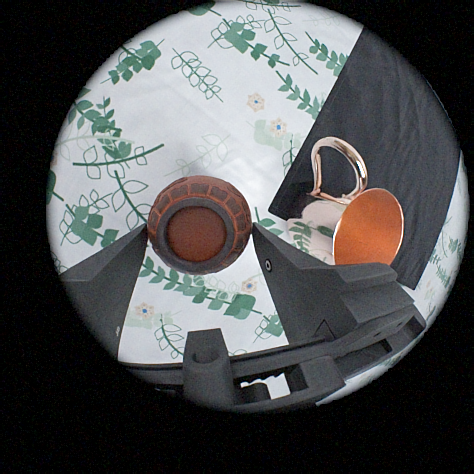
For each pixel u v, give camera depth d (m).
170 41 0.154
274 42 0.184
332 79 0.211
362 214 0.204
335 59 0.209
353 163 0.119
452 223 0.346
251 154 0.194
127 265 0.083
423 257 0.316
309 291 0.073
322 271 0.066
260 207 0.204
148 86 0.156
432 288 0.354
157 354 0.189
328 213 0.148
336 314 0.058
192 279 0.192
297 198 0.205
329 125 0.216
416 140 0.270
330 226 0.140
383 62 0.232
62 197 0.144
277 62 0.189
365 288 0.061
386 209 0.170
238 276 0.207
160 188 0.172
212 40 0.166
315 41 0.198
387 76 0.237
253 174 0.197
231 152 0.187
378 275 0.059
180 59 0.160
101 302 0.062
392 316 0.053
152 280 0.179
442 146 0.299
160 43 0.152
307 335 0.074
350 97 0.221
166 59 0.157
